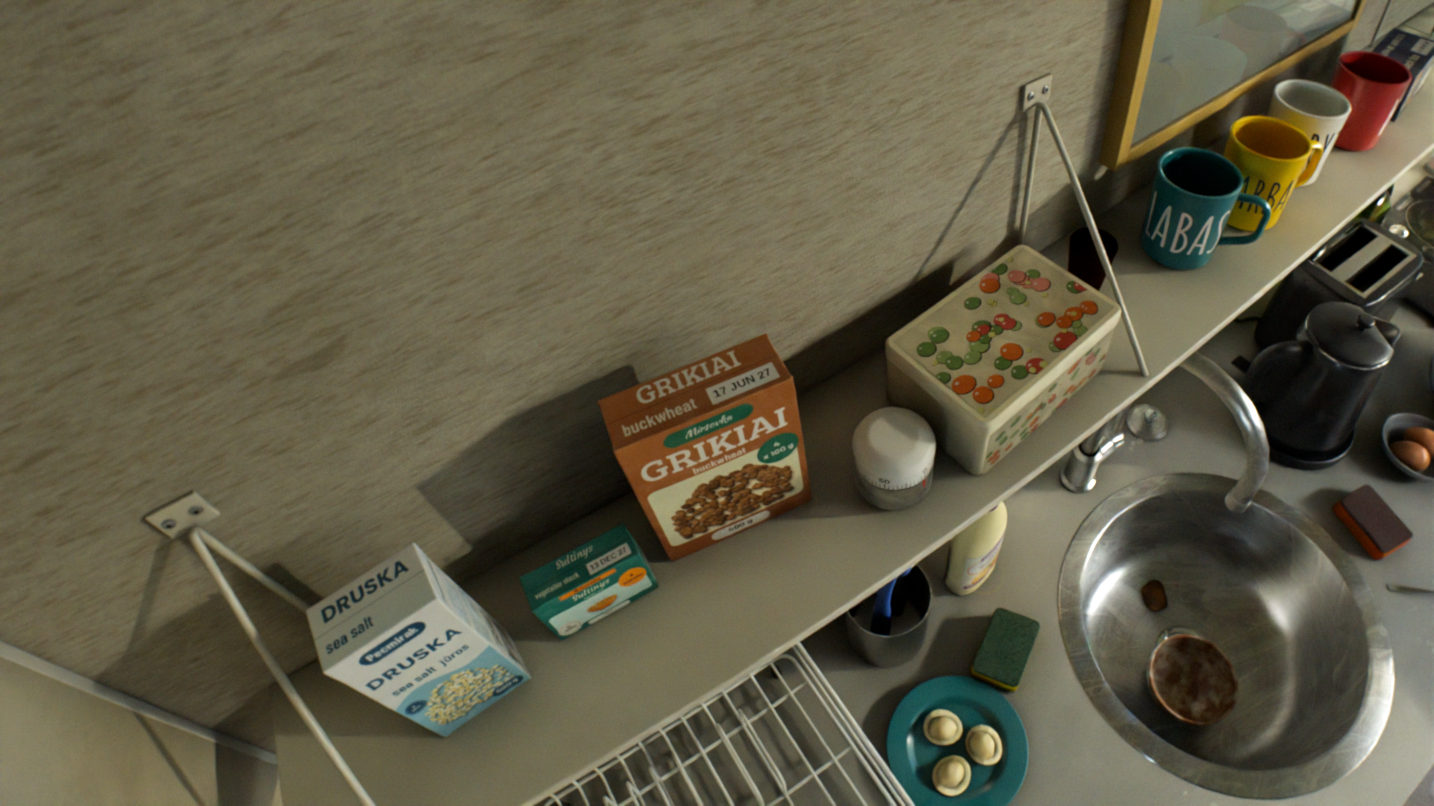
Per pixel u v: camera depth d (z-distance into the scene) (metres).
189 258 0.310
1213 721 0.860
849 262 0.577
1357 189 0.740
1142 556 1.081
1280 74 0.836
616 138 0.404
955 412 0.532
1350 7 0.810
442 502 0.488
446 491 0.484
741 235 0.498
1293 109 0.702
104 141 0.265
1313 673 0.892
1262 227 0.643
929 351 0.563
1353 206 0.722
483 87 0.346
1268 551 0.983
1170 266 0.689
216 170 0.297
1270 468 1.002
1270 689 0.919
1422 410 1.024
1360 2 0.809
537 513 0.549
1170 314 0.652
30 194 0.258
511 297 0.425
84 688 0.392
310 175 0.322
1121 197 0.771
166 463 0.357
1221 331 1.195
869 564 0.523
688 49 0.396
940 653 0.892
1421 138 0.790
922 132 0.536
